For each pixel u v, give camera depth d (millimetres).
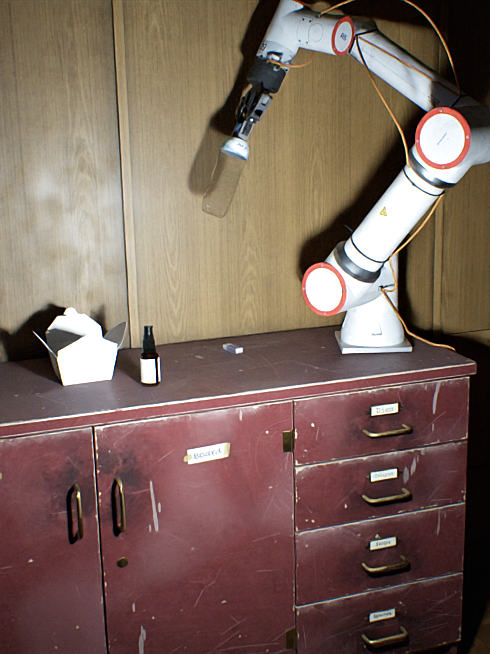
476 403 2672
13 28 2056
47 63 2094
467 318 2600
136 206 2229
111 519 1894
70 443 1831
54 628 1904
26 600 1872
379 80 2362
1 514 1817
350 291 2044
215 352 2222
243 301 2371
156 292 2291
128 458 1878
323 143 2350
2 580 1846
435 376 2066
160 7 2148
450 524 2173
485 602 2596
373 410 2039
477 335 2623
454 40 2406
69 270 2210
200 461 1930
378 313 2179
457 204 2512
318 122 2333
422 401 2076
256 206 2328
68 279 2214
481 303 2604
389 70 2042
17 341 2206
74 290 2224
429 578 2194
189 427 1906
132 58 2152
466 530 2756
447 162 1822
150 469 1898
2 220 2136
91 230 2207
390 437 2069
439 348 2210
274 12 2237
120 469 1877
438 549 2178
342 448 2035
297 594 2078
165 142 2219
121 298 2266
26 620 1881
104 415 1835
